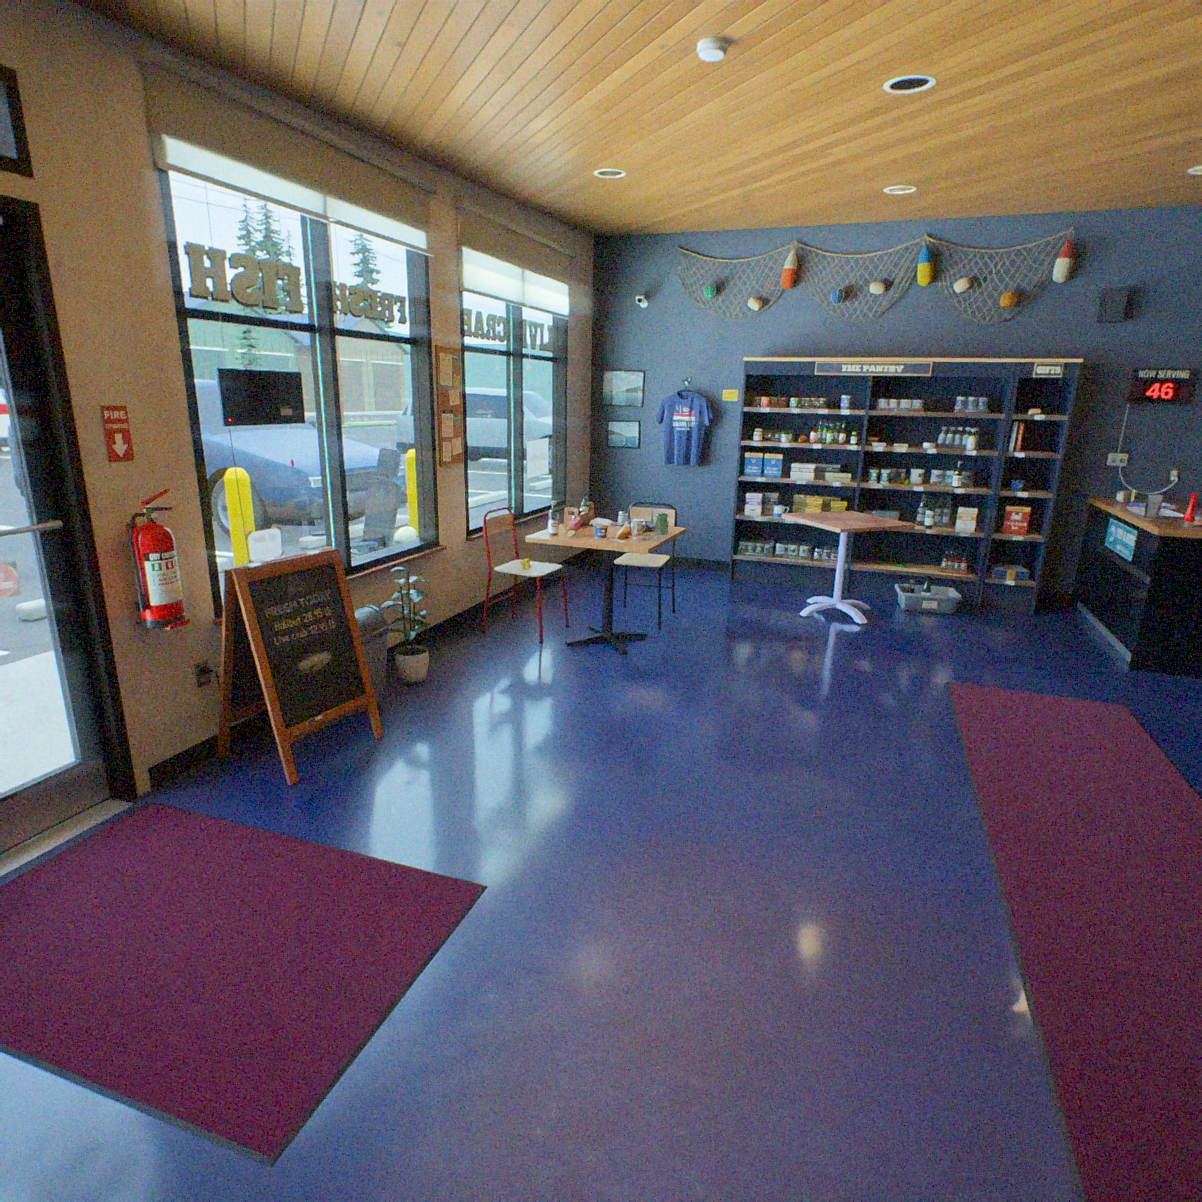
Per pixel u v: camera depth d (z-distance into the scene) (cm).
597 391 702.9
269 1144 160.4
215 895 238.6
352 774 316.8
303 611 318.5
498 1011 197.1
